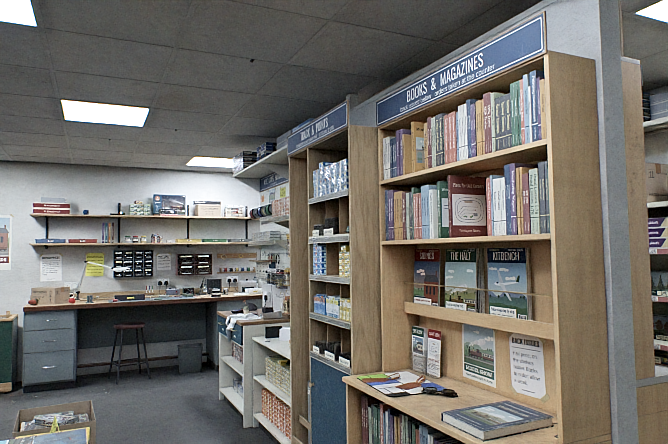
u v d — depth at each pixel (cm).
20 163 573.9
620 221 169.5
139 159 574.2
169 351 629.4
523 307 194.9
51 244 560.3
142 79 310.5
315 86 328.0
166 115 392.1
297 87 329.6
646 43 266.1
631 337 168.5
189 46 261.8
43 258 577.9
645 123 316.1
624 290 168.4
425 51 272.2
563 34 184.0
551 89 162.2
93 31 242.5
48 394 507.6
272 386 372.8
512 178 178.0
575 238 162.9
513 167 177.6
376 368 254.2
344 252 262.2
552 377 185.5
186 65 288.4
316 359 289.6
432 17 233.0
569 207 162.6
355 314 251.0
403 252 260.2
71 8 219.5
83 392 513.2
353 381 234.1
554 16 187.7
